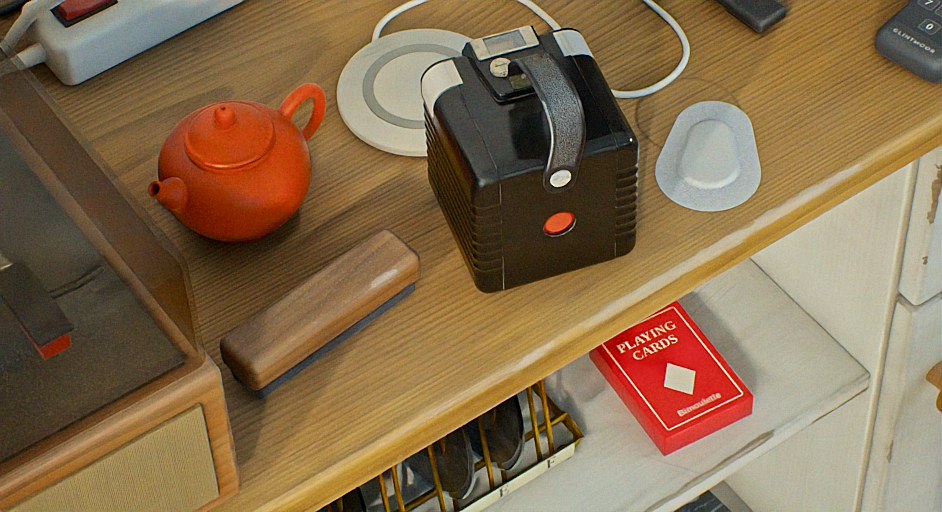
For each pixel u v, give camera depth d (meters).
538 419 1.478
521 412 1.343
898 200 1.368
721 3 1.336
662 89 1.301
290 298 1.171
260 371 1.146
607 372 1.488
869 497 1.586
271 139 1.203
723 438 1.464
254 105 1.219
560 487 1.444
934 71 1.285
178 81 1.318
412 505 1.424
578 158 1.143
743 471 1.730
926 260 1.385
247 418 1.163
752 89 1.299
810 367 1.498
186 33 1.344
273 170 1.201
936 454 1.579
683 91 1.300
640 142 1.276
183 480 1.078
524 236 1.177
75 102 1.310
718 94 1.297
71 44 1.296
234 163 1.193
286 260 1.229
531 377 1.194
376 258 1.186
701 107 1.291
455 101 1.170
